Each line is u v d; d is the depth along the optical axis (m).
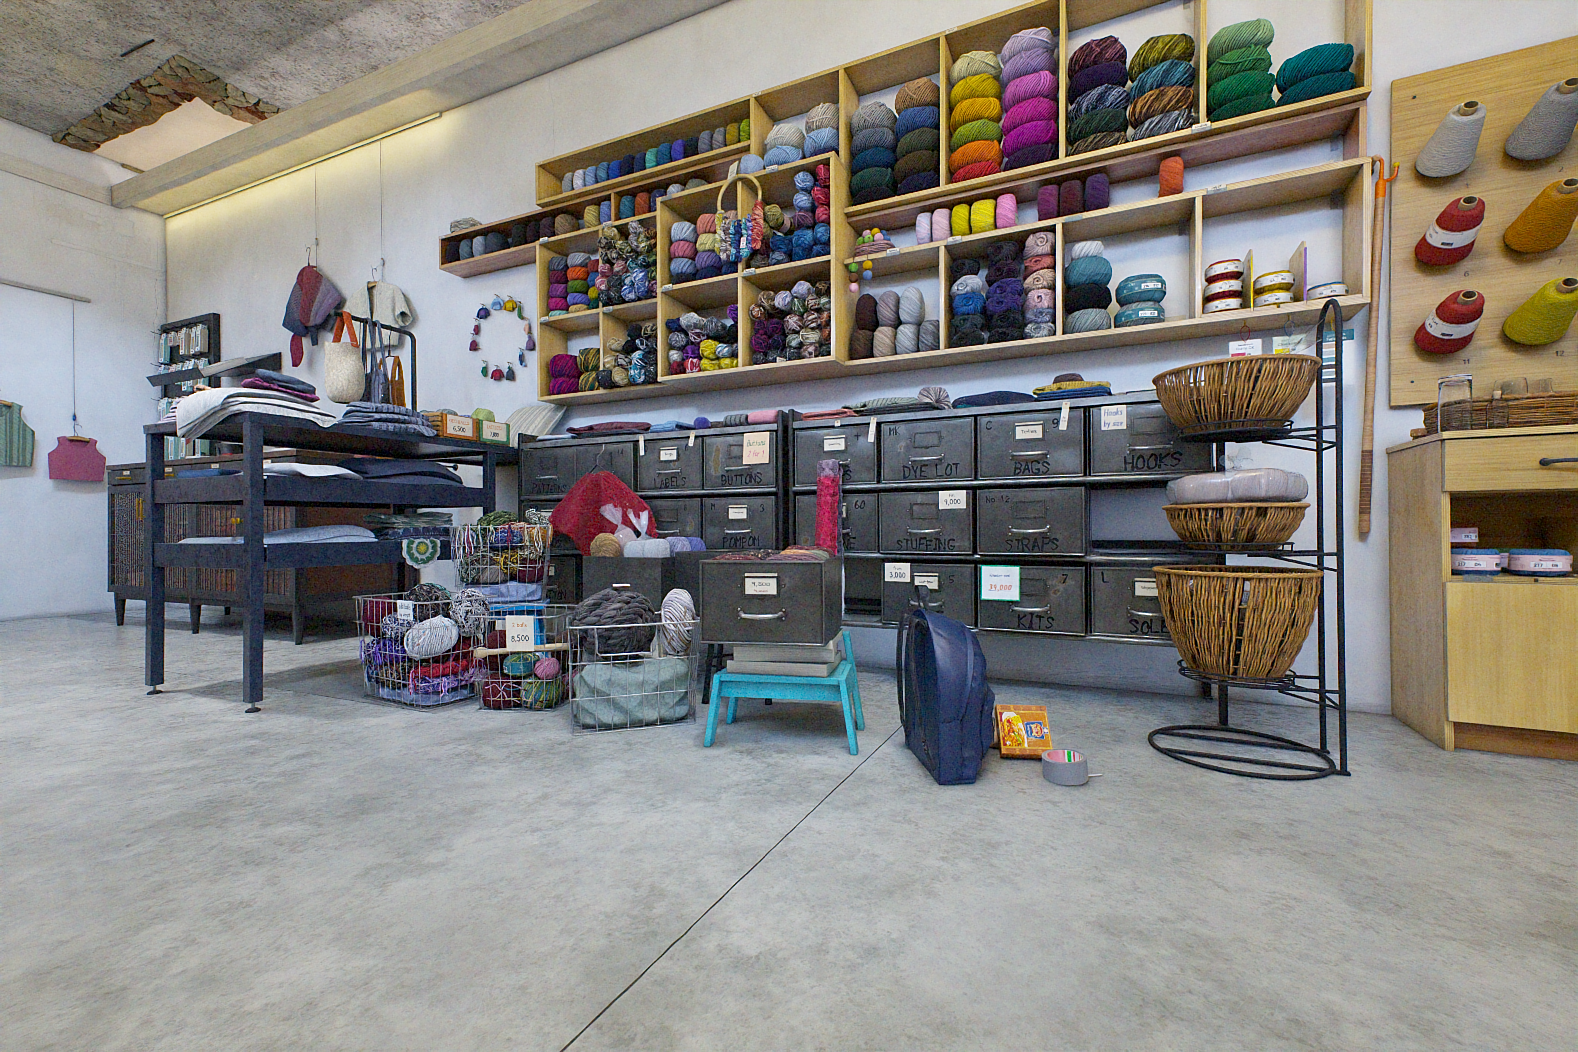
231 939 1.009
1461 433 1.785
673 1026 0.820
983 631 2.303
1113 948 0.967
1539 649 1.731
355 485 2.544
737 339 2.910
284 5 3.664
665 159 3.169
